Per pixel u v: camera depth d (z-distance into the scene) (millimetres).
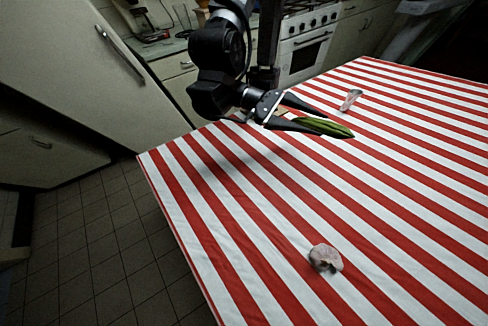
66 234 1114
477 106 490
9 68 591
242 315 266
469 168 376
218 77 223
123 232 1079
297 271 294
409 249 296
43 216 1220
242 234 342
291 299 272
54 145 1031
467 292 254
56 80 682
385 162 409
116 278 922
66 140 1111
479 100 504
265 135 513
